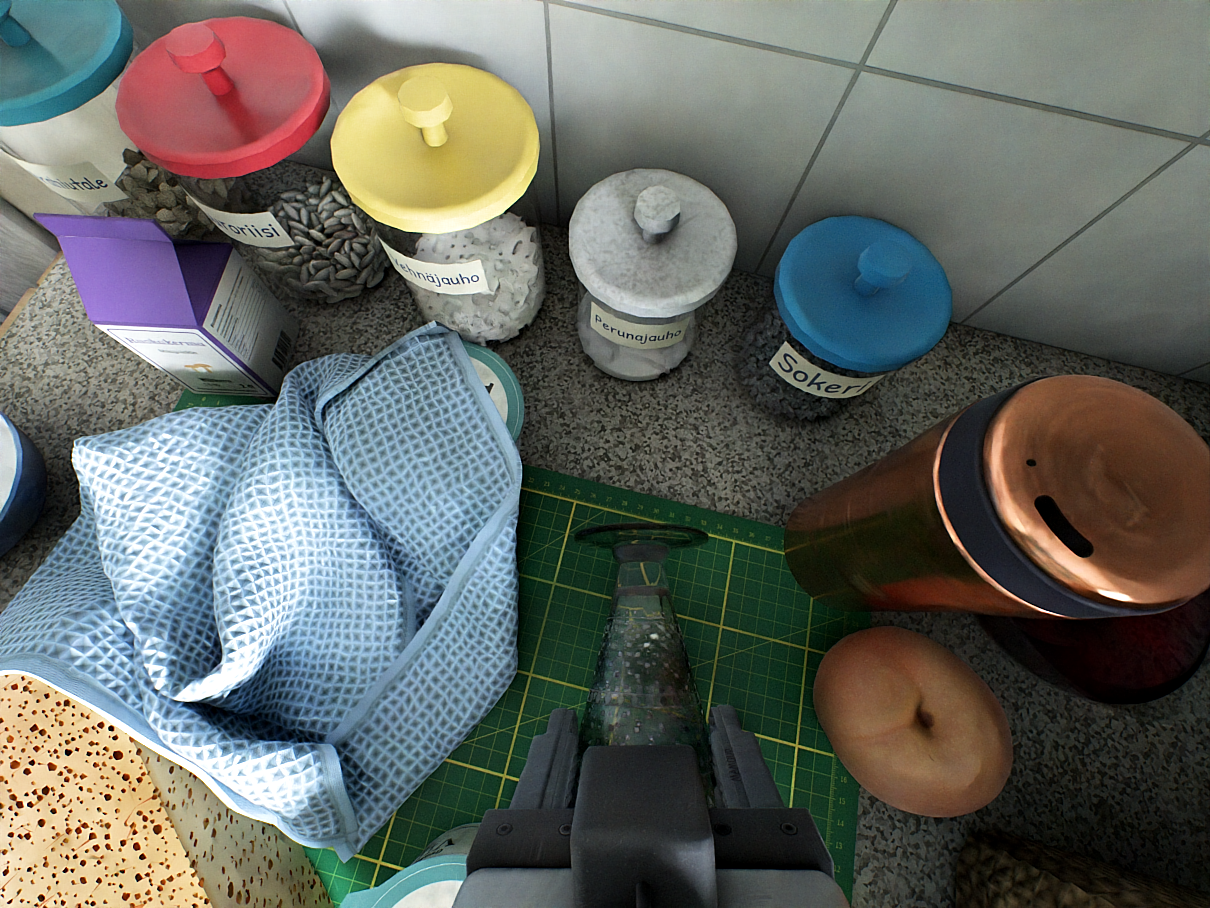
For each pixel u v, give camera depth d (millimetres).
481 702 261
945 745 213
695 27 236
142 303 256
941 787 209
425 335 280
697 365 352
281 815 227
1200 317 308
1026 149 247
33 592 268
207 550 267
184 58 232
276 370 327
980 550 159
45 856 202
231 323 284
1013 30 207
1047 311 335
